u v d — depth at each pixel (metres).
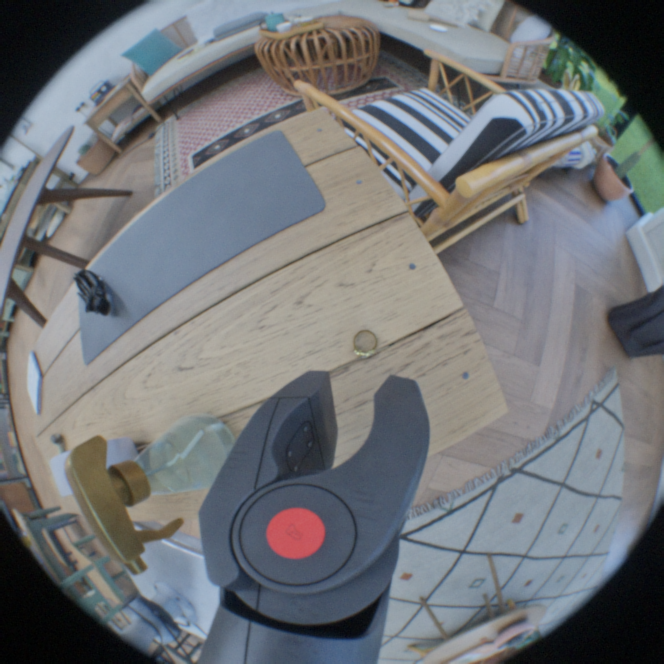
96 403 0.268
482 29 0.535
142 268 0.275
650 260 0.561
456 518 0.730
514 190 0.735
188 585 0.243
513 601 0.538
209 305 0.253
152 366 0.256
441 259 0.876
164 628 0.135
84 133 1.089
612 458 0.595
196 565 0.248
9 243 0.406
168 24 0.581
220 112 1.195
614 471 0.572
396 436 0.093
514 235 0.841
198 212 0.270
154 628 0.118
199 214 0.270
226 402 0.236
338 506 0.069
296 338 0.234
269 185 0.259
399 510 0.065
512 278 0.824
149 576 0.254
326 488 0.076
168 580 0.248
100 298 0.260
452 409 0.205
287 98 1.117
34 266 1.555
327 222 0.245
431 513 0.752
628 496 0.483
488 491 0.727
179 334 0.254
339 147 0.257
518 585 0.569
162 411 0.247
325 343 0.229
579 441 0.671
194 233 0.266
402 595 0.689
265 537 0.060
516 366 0.783
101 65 0.560
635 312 0.506
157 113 1.406
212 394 0.239
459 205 0.386
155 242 0.277
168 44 0.754
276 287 0.243
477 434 0.776
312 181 0.251
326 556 0.054
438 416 0.206
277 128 0.277
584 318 0.744
